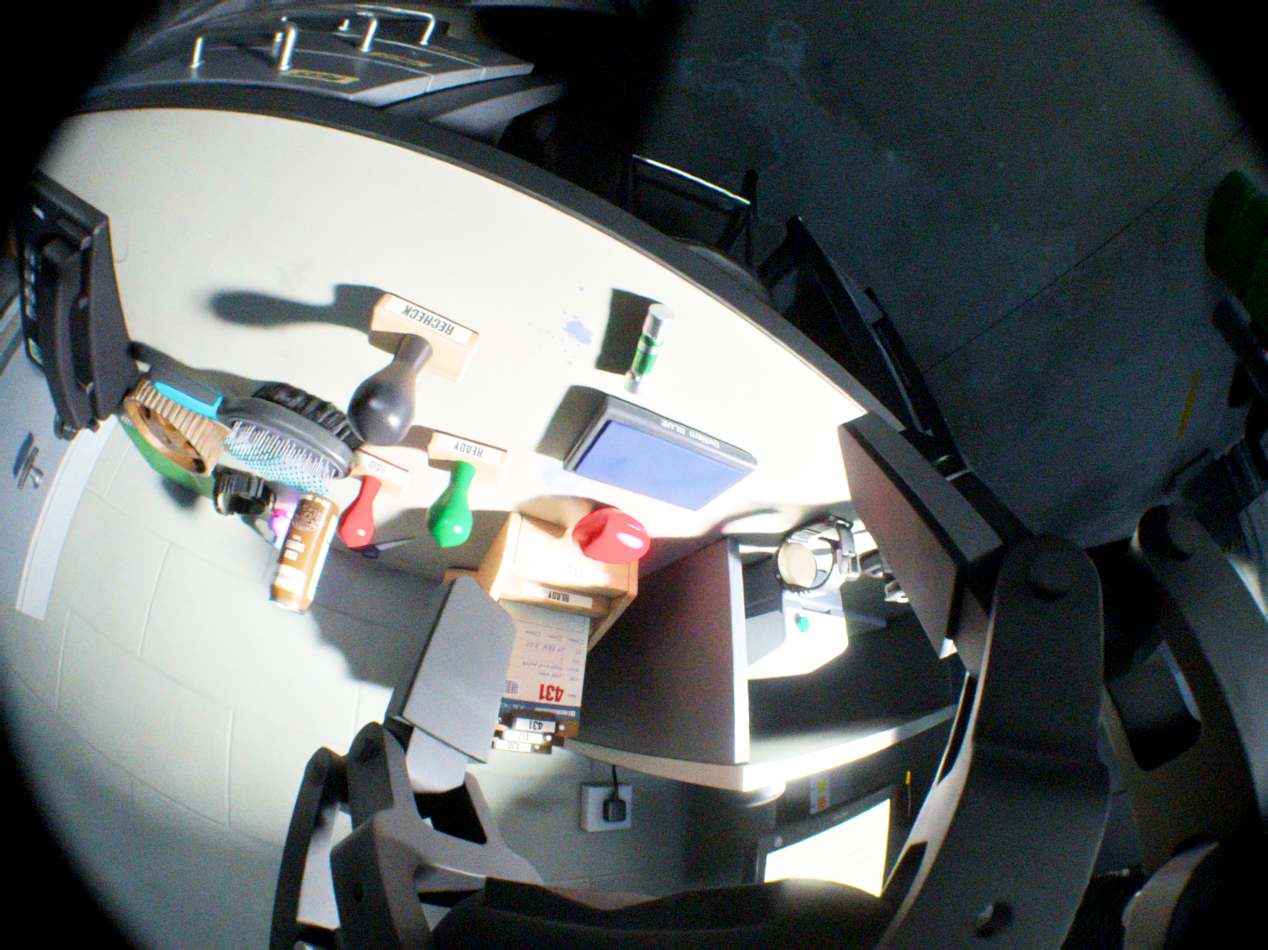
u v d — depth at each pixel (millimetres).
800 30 446
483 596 86
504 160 132
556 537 376
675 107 654
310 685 397
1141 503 2130
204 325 146
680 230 947
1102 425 1361
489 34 449
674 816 618
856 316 621
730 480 281
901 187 745
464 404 240
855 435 58
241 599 373
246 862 176
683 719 352
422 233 140
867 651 787
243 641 351
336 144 91
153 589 261
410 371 163
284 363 193
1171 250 432
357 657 463
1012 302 953
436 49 211
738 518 365
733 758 284
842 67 506
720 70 564
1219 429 988
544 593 384
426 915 302
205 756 225
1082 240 648
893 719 563
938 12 288
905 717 549
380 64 143
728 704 314
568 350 206
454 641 72
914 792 746
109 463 230
